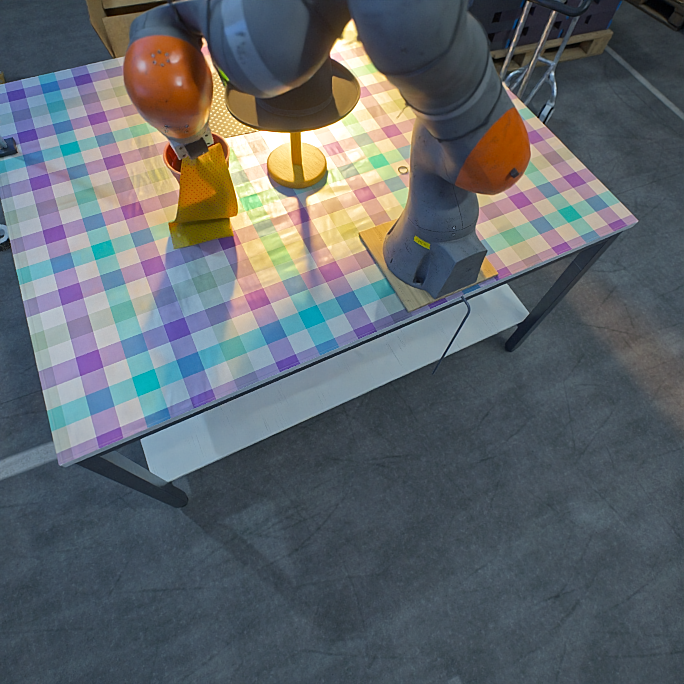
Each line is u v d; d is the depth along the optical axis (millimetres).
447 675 1512
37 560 1611
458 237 1031
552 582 1652
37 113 1398
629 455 1879
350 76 1209
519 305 1909
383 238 1223
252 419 1637
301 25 547
